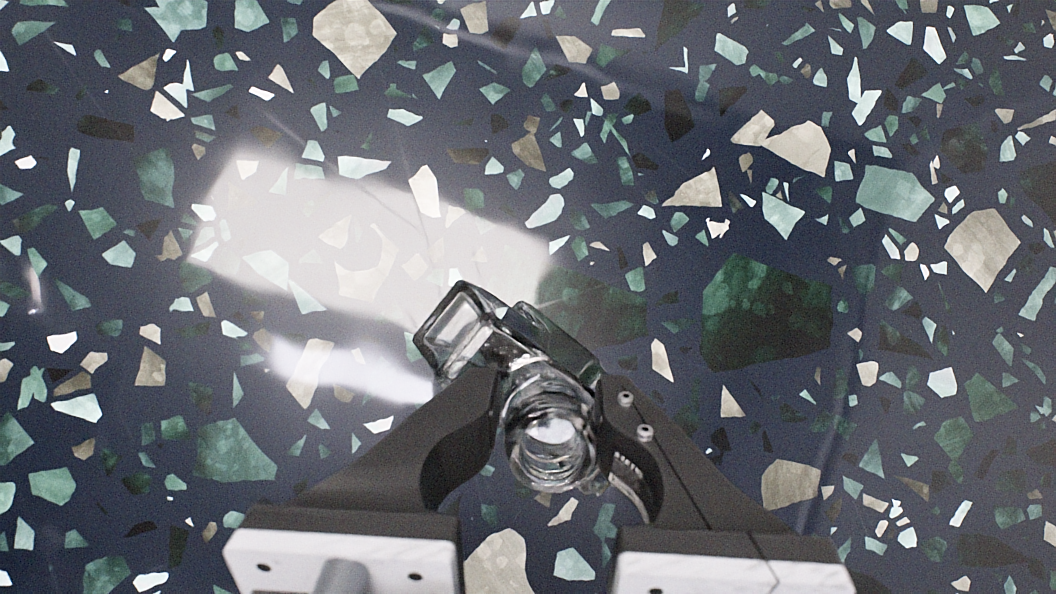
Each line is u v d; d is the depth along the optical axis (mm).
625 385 163
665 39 385
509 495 344
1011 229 408
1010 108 418
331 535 102
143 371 323
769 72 394
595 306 362
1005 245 407
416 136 357
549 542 345
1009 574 384
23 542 308
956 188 405
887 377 385
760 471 367
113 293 325
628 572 98
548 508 347
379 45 359
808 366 378
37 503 310
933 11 416
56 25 334
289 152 345
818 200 390
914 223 398
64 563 309
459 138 360
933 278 396
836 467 374
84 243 325
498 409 171
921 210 400
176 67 341
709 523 118
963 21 419
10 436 311
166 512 318
